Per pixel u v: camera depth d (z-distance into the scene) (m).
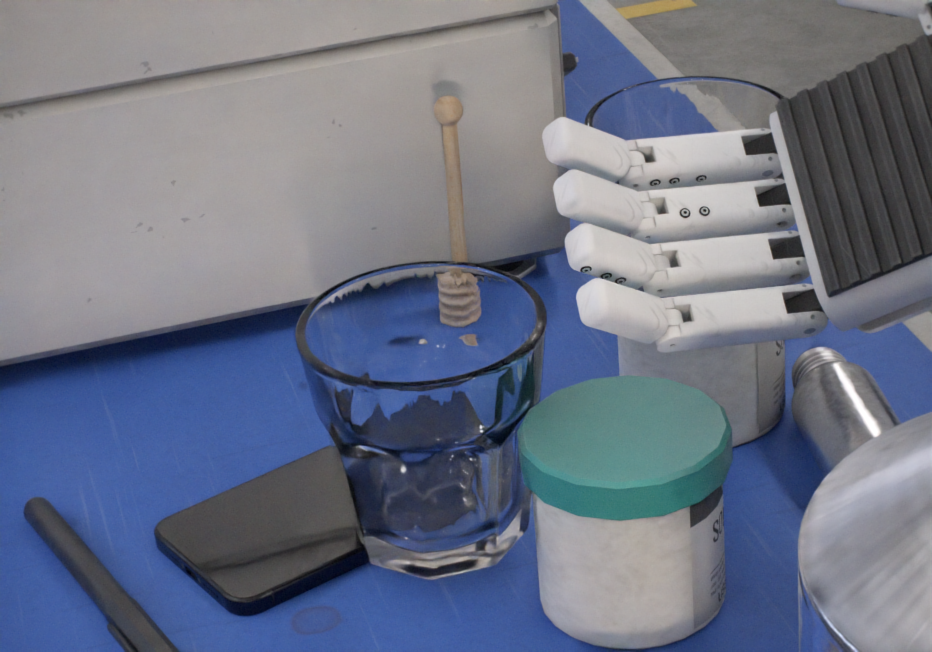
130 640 0.788
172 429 0.930
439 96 0.958
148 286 0.960
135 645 0.785
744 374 0.868
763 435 0.889
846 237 0.698
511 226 0.997
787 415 0.901
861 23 3.535
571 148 0.711
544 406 0.783
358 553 0.827
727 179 0.740
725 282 0.718
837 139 0.712
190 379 0.965
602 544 0.753
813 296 0.711
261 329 1.000
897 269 0.689
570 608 0.774
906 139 0.699
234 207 0.955
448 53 0.951
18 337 0.954
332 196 0.965
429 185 0.976
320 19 0.928
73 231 0.939
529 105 0.972
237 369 0.970
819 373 0.863
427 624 0.797
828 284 0.696
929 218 0.685
